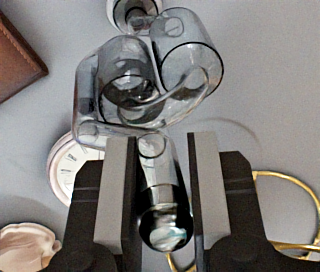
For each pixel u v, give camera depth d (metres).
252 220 0.108
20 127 0.276
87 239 0.107
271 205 0.310
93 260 0.094
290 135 0.293
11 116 0.273
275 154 0.296
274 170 0.301
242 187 0.118
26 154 0.283
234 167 0.124
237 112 0.284
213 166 0.119
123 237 0.102
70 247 0.099
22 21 0.255
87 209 0.116
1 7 0.252
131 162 0.123
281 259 0.098
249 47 0.271
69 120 0.277
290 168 0.301
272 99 0.283
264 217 0.313
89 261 0.094
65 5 0.254
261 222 0.108
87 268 0.092
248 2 0.262
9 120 0.274
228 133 0.288
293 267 0.096
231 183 0.119
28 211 0.297
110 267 0.094
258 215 0.110
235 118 0.285
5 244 0.287
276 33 0.269
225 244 0.097
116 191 0.114
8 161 0.283
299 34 0.270
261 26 0.267
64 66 0.266
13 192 0.291
